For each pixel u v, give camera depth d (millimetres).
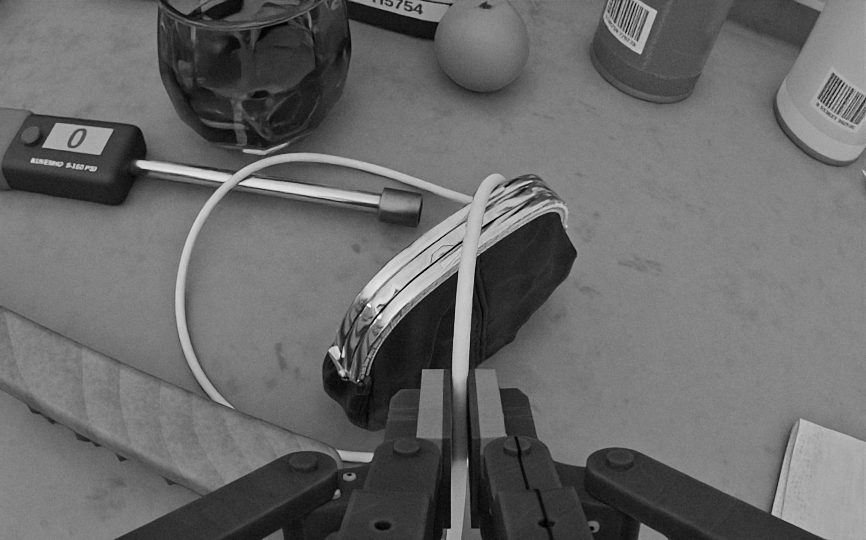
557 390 278
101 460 243
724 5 317
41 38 366
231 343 275
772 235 332
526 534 94
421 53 375
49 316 272
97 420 208
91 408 210
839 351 299
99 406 210
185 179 301
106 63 355
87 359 219
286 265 297
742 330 300
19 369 213
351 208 303
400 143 339
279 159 307
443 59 340
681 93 370
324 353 277
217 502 110
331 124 341
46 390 211
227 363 271
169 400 215
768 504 257
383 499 103
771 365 292
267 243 302
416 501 103
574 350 288
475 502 138
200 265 293
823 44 324
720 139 365
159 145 326
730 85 392
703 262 318
